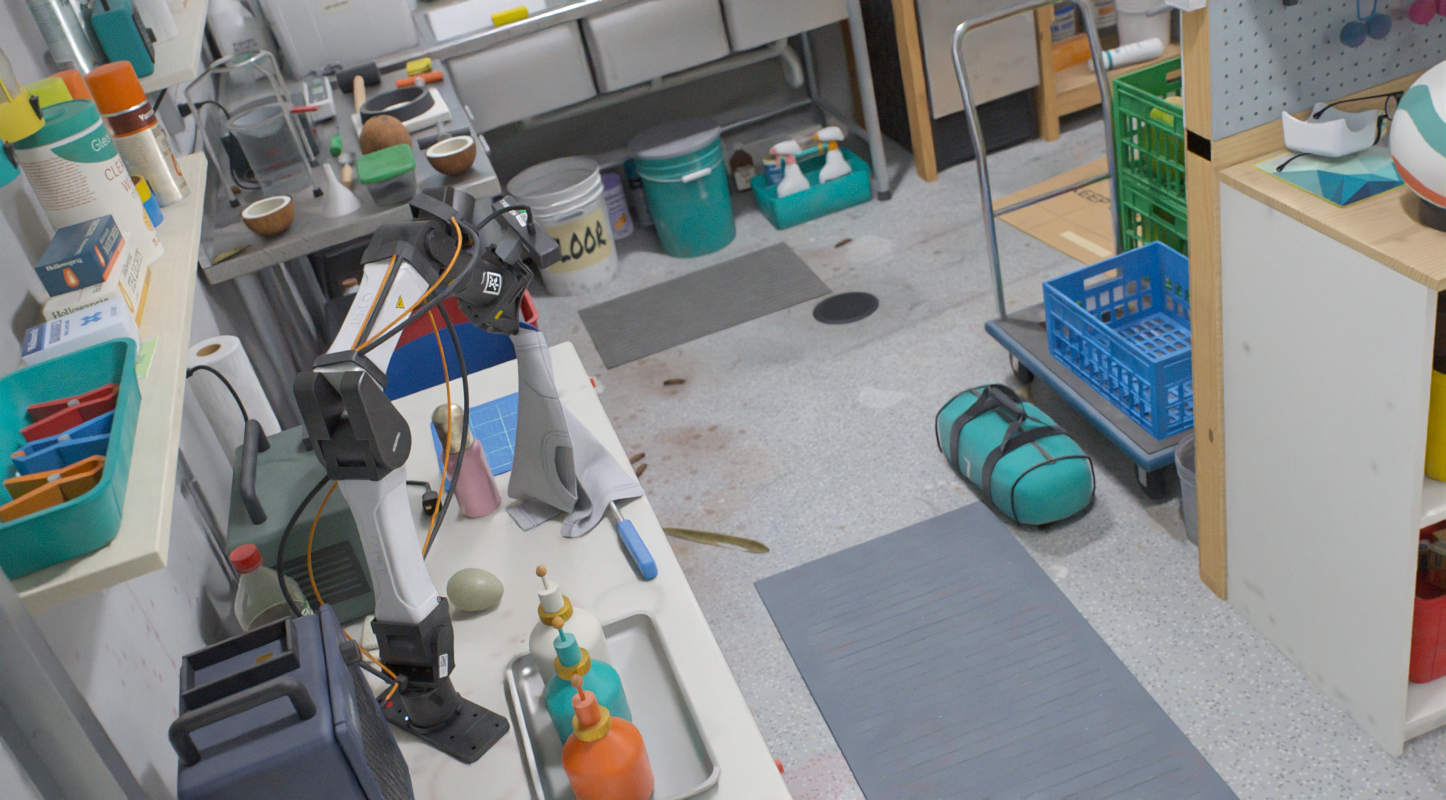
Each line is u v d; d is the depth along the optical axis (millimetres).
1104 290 3090
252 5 3903
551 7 3868
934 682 2561
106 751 1098
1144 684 2450
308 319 4266
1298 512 2223
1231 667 2438
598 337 4071
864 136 4419
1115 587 2678
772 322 3918
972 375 3445
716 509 3198
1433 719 2217
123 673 1510
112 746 1115
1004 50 4353
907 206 4381
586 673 1525
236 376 2194
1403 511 1949
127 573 1125
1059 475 2795
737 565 3001
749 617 2844
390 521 1538
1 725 1054
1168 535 2773
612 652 1703
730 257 4350
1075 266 3805
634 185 4635
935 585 2792
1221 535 2494
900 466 3181
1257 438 2267
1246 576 2468
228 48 3890
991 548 2852
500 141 4649
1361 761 2209
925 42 4260
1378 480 1982
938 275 3938
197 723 1265
